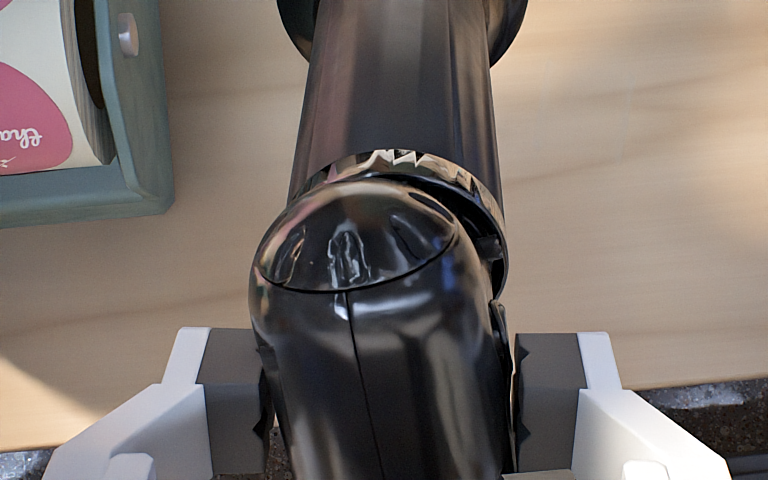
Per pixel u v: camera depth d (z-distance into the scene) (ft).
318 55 0.781
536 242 1.274
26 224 1.210
